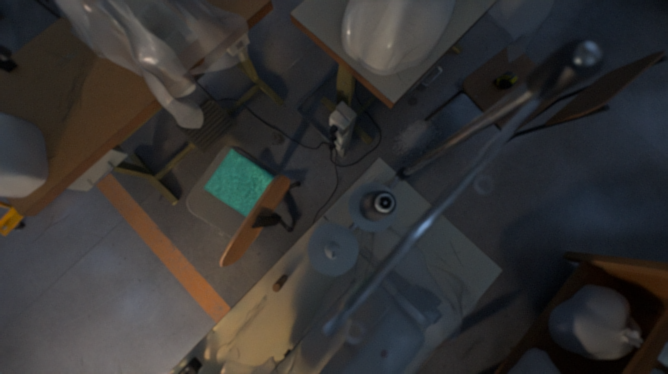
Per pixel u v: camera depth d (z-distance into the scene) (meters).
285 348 0.728
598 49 0.141
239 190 1.096
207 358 0.725
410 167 0.437
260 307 0.747
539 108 1.176
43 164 0.812
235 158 1.120
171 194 1.532
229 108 1.604
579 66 0.144
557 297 1.326
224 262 0.703
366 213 0.430
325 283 0.757
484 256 0.767
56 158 0.829
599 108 0.817
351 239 0.471
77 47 0.898
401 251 0.137
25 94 0.869
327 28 0.904
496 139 0.149
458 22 0.904
